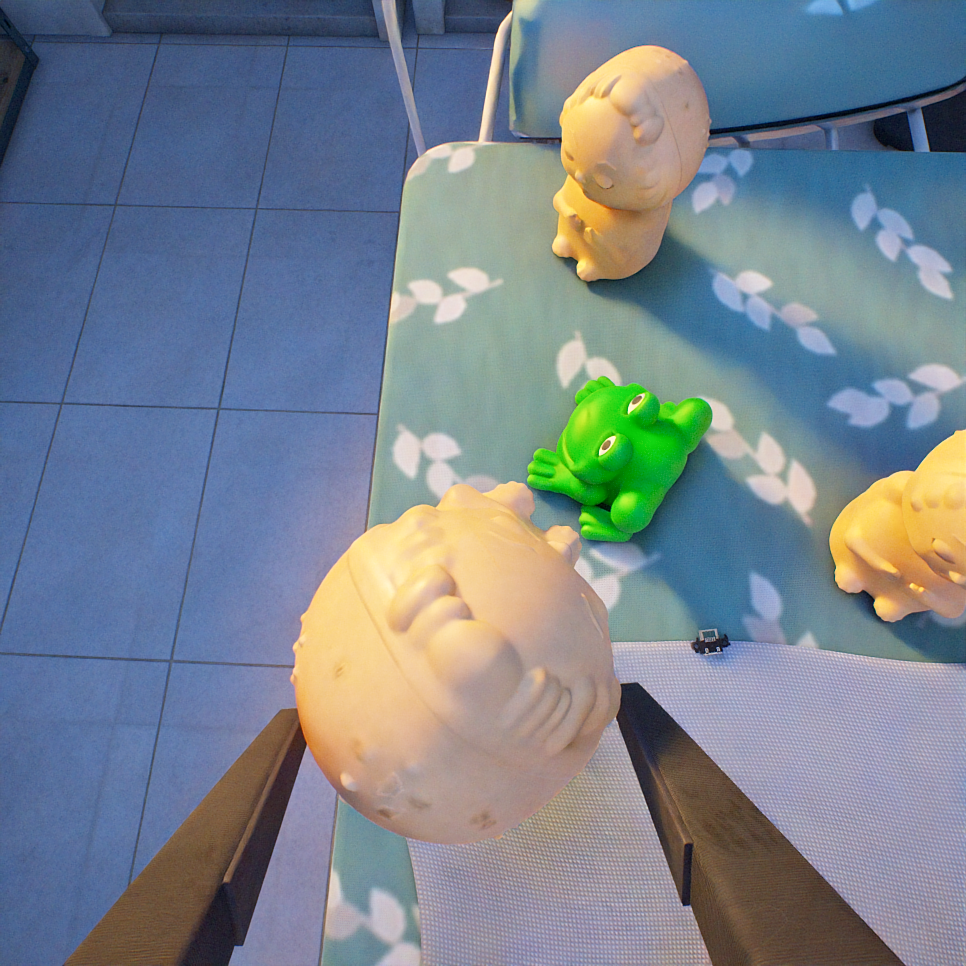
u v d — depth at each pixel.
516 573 0.101
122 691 1.119
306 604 1.160
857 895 0.232
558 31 0.303
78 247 1.405
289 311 1.347
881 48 0.323
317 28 1.563
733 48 0.311
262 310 1.349
